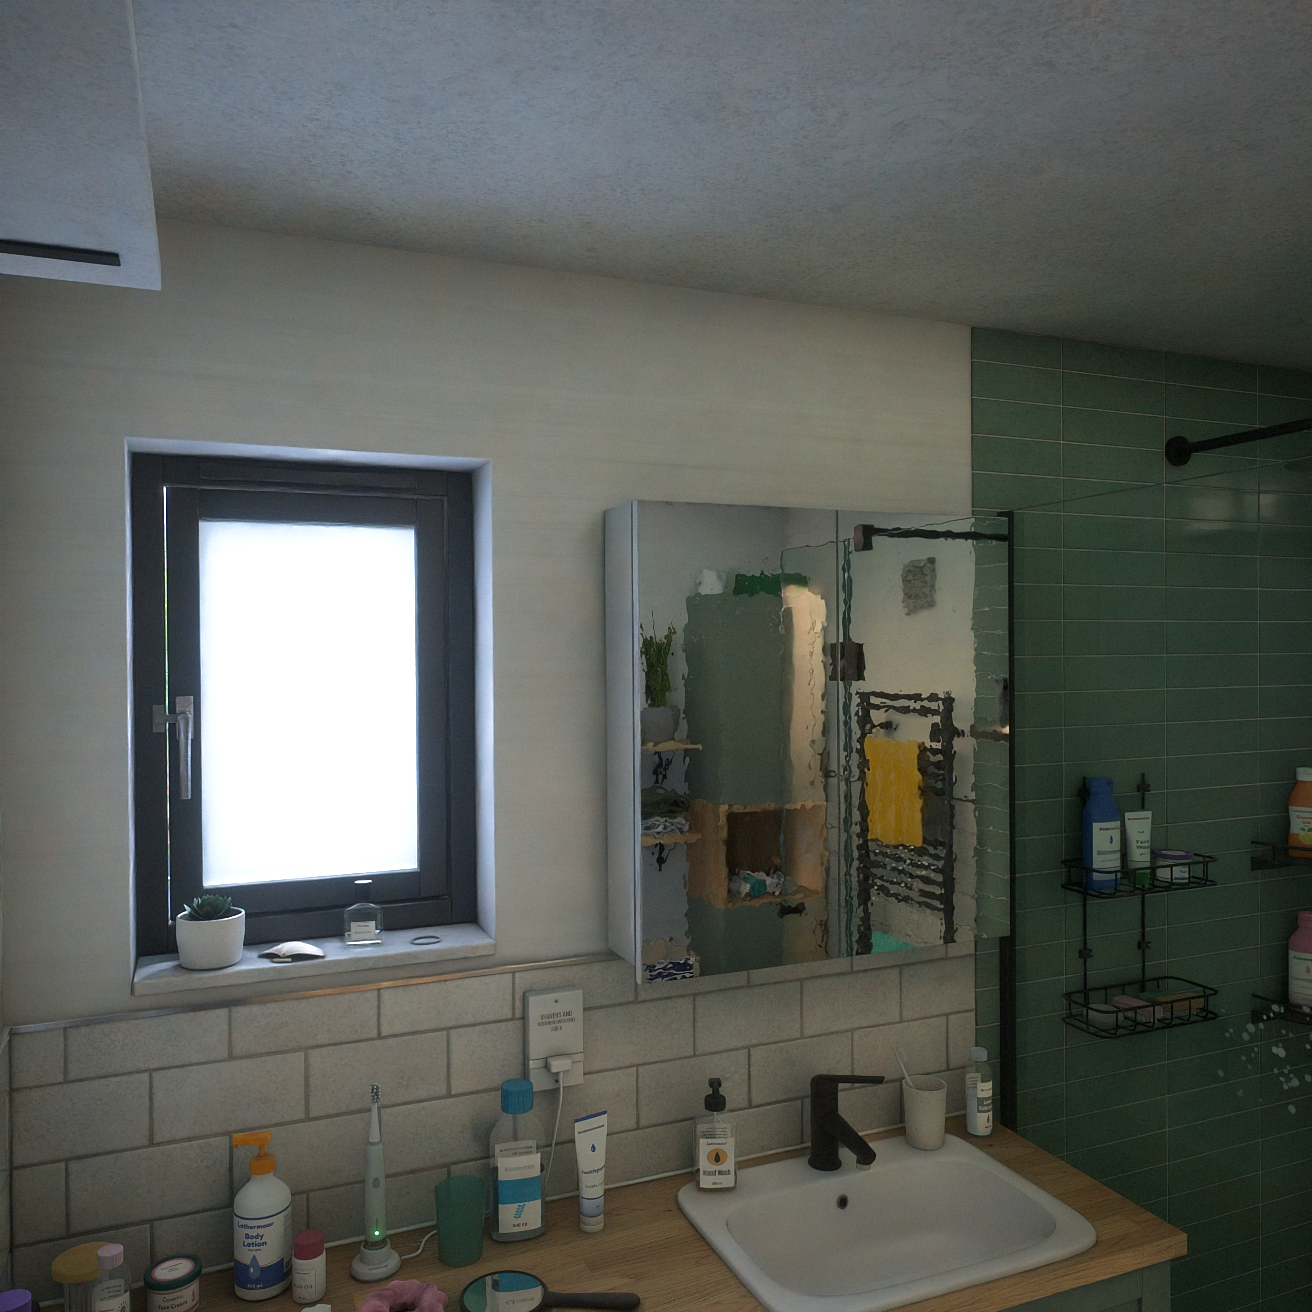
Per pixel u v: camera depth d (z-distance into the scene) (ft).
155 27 3.354
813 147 4.189
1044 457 6.705
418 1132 5.246
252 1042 4.954
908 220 4.909
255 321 4.971
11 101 2.180
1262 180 4.516
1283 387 7.510
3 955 4.597
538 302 5.486
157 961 5.048
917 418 6.373
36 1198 4.625
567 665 5.552
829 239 5.129
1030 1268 4.847
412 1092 5.235
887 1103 6.285
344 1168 5.114
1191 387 7.178
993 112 3.926
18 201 2.661
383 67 3.593
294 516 5.436
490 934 5.495
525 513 5.464
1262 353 7.183
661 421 5.747
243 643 5.408
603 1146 5.259
